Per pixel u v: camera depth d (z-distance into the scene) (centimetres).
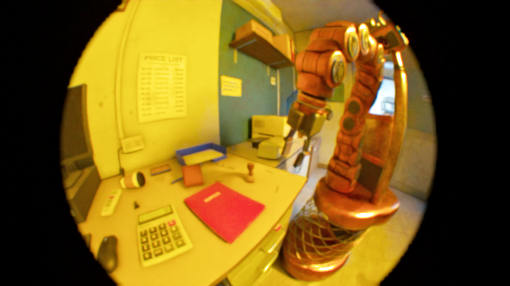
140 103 46.4
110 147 37.0
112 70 28.9
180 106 65.2
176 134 67.6
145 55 40.0
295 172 103.2
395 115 21.2
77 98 11.7
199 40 61.7
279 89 152.5
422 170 52.5
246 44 78.0
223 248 19.4
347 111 37.2
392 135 23.5
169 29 43.9
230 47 82.0
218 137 93.3
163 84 53.8
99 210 17.0
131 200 27.5
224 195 35.7
